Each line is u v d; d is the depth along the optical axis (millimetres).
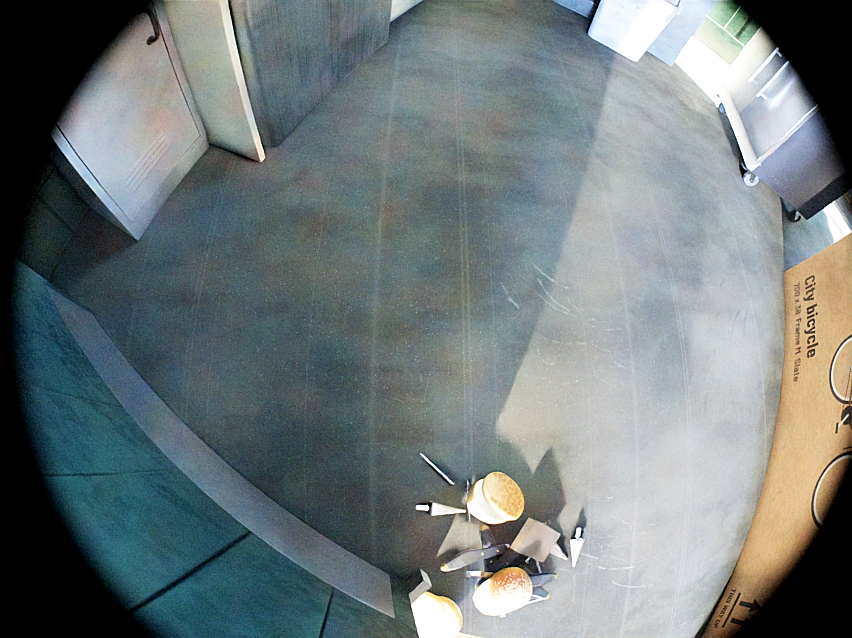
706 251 1000
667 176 1063
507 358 800
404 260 826
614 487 752
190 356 693
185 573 230
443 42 1086
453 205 885
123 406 438
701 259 985
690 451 804
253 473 653
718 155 1192
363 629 342
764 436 857
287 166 852
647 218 984
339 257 806
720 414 849
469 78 1038
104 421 344
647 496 756
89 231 715
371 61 1006
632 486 758
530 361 806
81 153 421
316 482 671
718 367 888
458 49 1083
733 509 774
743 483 802
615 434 788
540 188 942
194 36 471
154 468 369
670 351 872
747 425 856
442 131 950
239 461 654
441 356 780
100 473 249
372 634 340
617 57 1266
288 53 621
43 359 288
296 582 370
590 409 796
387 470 700
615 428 792
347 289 789
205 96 651
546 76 1108
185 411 659
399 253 829
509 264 863
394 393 745
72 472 202
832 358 706
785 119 808
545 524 677
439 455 723
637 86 1212
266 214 808
